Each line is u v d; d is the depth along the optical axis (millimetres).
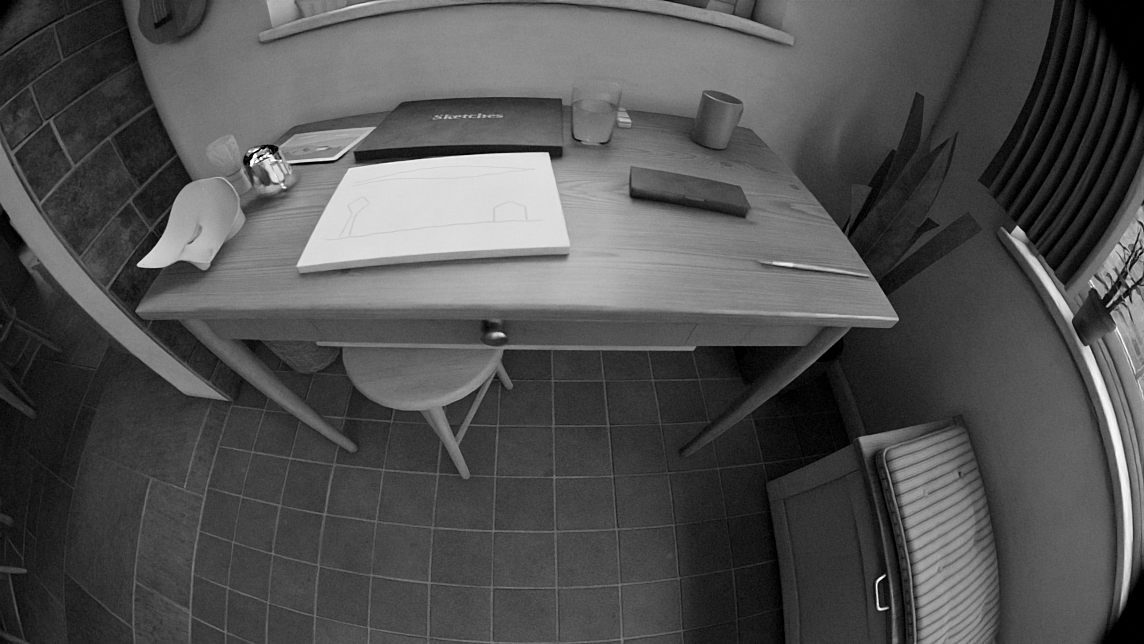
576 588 784
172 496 779
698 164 547
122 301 549
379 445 982
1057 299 312
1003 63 260
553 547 845
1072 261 228
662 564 818
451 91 673
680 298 364
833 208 903
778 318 366
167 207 667
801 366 520
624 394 1115
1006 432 437
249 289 353
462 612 730
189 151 664
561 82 666
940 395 675
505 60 620
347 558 781
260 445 938
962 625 249
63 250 365
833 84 586
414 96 674
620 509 909
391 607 718
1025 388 398
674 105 700
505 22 548
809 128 701
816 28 481
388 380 598
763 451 1006
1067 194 208
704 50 581
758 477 957
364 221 405
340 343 472
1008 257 444
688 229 435
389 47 569
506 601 755
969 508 393
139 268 598
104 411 892
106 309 554
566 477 962
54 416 796
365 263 372
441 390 592
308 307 342
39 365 928
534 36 576
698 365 1185
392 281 363
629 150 557
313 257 367
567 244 387
